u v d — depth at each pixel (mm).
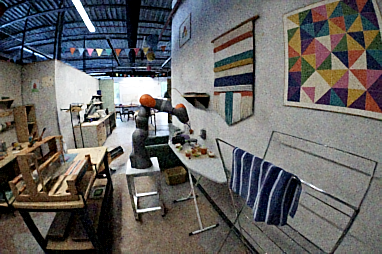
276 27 836
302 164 783
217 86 1640
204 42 1816
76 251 1034
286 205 374
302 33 673
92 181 1223
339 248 474
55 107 2513
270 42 911
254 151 1184
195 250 1270
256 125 1145
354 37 412
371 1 247
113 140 4925
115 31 4541
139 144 1560
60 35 2610
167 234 1468
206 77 1862
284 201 374
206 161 1411
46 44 4024
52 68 2326
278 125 946
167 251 1248
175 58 3085
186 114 1573
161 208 1716
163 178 2679
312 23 598
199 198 2129
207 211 1852
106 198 1723
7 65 1505
